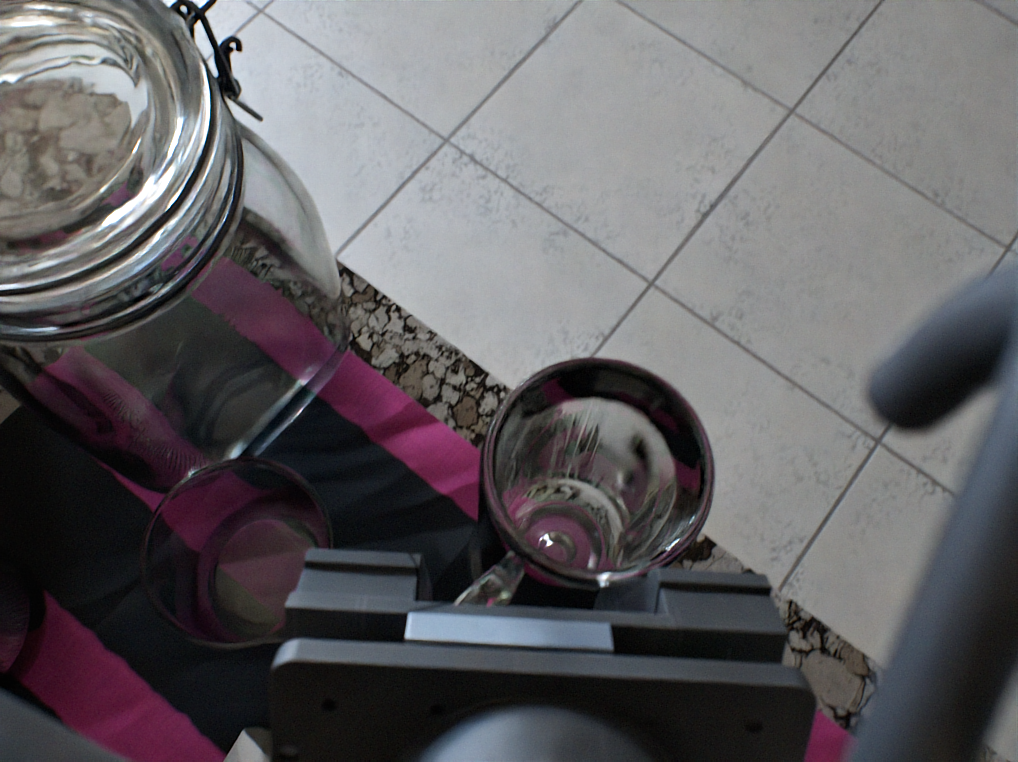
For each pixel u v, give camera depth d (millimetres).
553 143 1496
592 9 1588
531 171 1478
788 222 1462
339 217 1439
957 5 1616
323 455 380
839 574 1280
